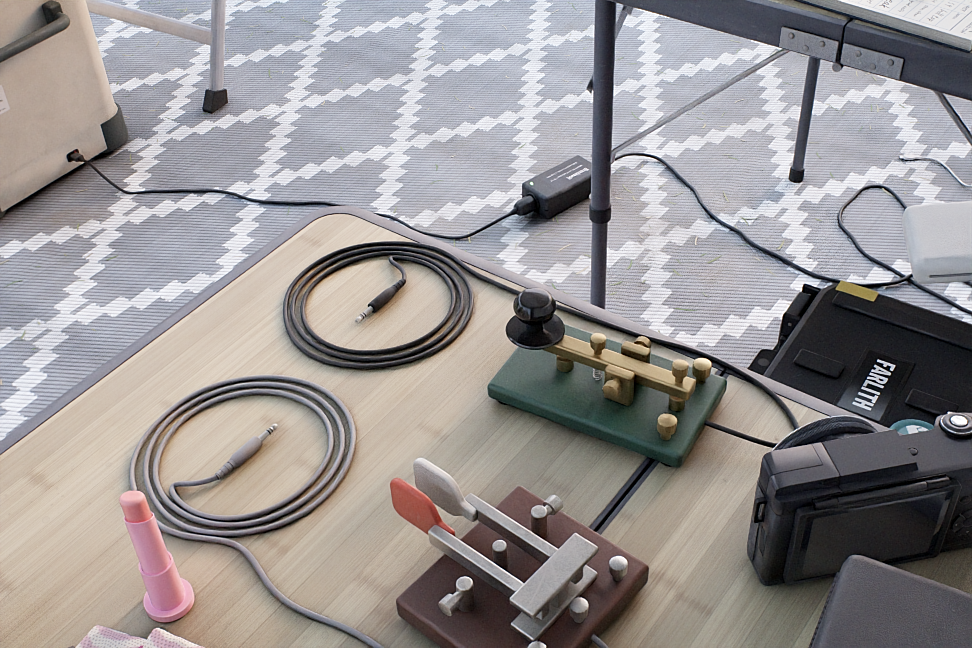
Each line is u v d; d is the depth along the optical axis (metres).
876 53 0.983
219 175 2.095
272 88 2.315
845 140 2.099
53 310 1.833
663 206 1.972
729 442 0.646
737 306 1.778
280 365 0.706
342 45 2.432
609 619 0.554
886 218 1.922
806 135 1.949
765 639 0.553
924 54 0.960
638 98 2.232
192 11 2.577
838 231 1.903
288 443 0.658
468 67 2.345
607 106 1.262
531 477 0.633
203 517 0.619
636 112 2.194
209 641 0.564
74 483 0.643
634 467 0.635
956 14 0.973
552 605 0.547
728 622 0.560
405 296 0.749
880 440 0.548
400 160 2.109
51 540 0.614
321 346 0.717
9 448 0.664
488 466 0.640
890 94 2.203
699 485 0.624
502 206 1.992
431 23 2.490
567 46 2.389
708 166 2.056
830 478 0.533
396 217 1.979
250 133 2.193
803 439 0.568
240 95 2.300
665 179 2.032
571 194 1.963
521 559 0.572
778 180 2.014
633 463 0.637
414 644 0.558
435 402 0.678
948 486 0.540
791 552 0.550
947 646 0.431
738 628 0.558
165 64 2.402
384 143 2.152
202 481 0.634
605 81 1.241
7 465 0.655
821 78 2.255
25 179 2.024
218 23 2.193
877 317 1.007
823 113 2.167
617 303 1.792
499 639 0.539
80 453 0.659
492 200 2.007
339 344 0.718
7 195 2.006
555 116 2.194
